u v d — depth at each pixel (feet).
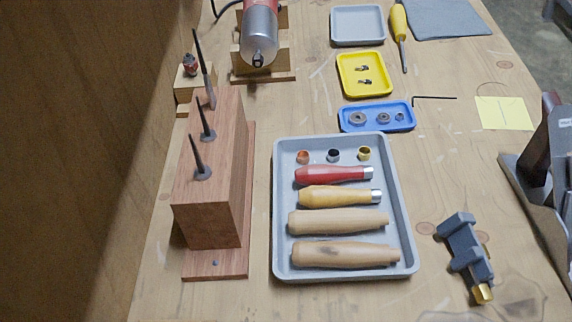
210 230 1.595
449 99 2.267
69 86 1.283
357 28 2.796
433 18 2.762
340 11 2.925
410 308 1.521
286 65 2.450
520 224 1.718
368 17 2.878
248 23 2.327
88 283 1.318
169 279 1.671
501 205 1.788
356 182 1.917
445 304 1.521
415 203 1.828
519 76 2.355
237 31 2.829
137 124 1.800
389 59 2.552
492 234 1.698
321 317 1.523
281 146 2.034
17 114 1.027
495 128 2.093
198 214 1.516
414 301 1.538
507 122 2.115
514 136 2.050
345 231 1.687
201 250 1.702
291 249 1.708
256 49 2.277
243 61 2.425
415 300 1.540
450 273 1.600
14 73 1.021
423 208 1.808
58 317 1.138
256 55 2.228
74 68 1.317
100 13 1.515
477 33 2.646
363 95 2.281
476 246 1.521
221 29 2.937
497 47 2.555
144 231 1.803
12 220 0.983
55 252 1.154
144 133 1.872
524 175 1.861
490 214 1.762
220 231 1.602
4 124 0.976
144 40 1.946
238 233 1.629
